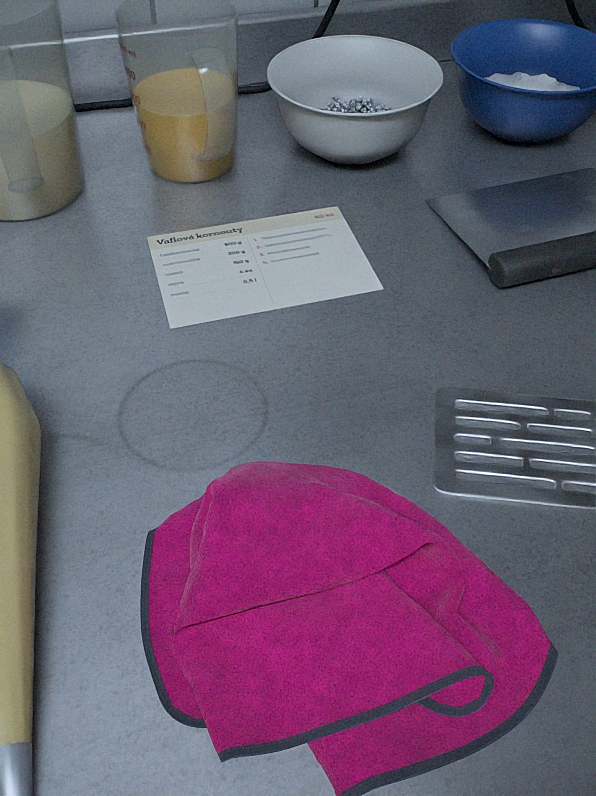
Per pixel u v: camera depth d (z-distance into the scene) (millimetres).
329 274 562
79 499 431
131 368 500
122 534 416
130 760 338
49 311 537
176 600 387
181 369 499
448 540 402
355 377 494
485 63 718
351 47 687
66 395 484
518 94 624
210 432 463
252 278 559
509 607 378
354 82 702
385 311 536
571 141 689
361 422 468
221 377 494
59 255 580
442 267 569
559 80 718
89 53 706
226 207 622
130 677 363
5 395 403
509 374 495
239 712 344
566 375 494
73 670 365
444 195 632
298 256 576
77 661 368
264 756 339
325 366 500
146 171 658
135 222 608
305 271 564
